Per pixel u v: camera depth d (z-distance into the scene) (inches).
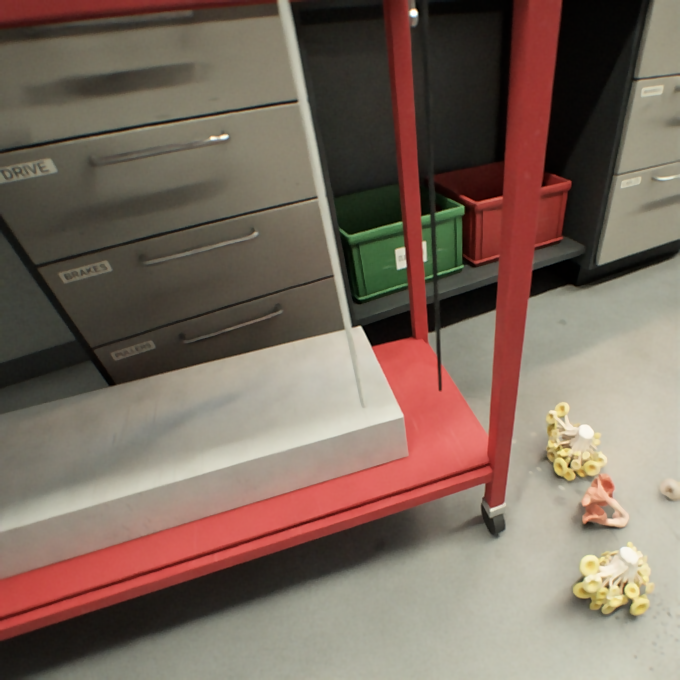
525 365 52.38
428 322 59.71
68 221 29.56
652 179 55.19
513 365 24.77
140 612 33.09
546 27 14.47
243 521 28.27
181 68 27.75
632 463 41.45
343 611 32.72
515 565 34.77
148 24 25.74
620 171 51.95
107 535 26.52
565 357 53.20
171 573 26.52
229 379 32.18
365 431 28.45
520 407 47.37
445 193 55.22
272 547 28.09
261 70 29.90
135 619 32.71
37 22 20.58
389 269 50.20
